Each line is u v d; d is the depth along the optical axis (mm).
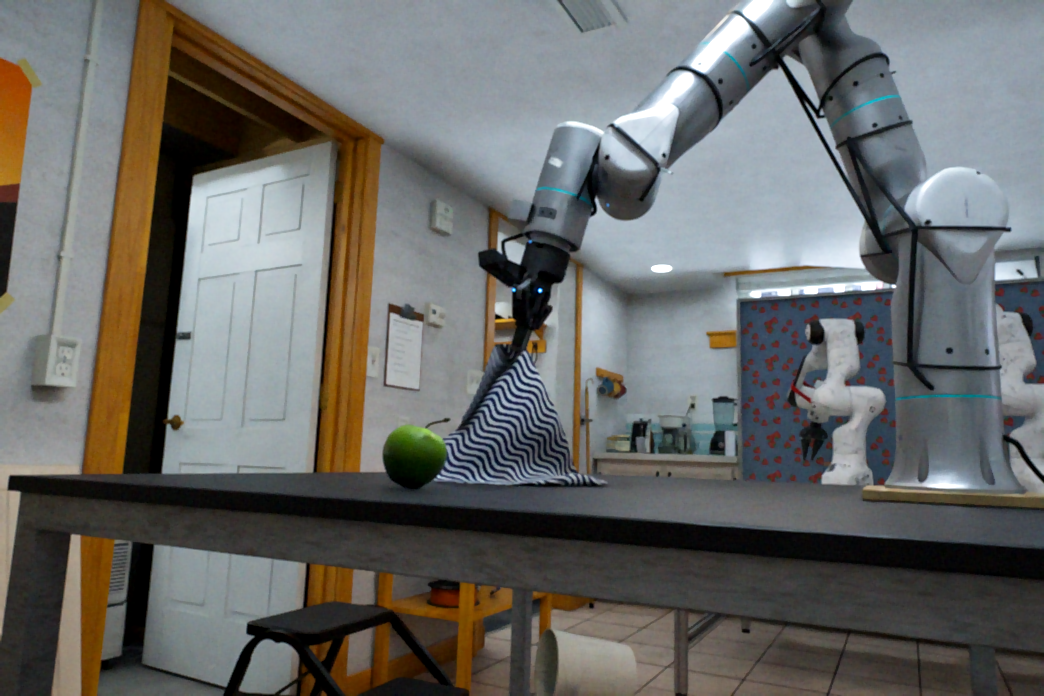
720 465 4251
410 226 2968
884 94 1061
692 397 4981
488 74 2305
